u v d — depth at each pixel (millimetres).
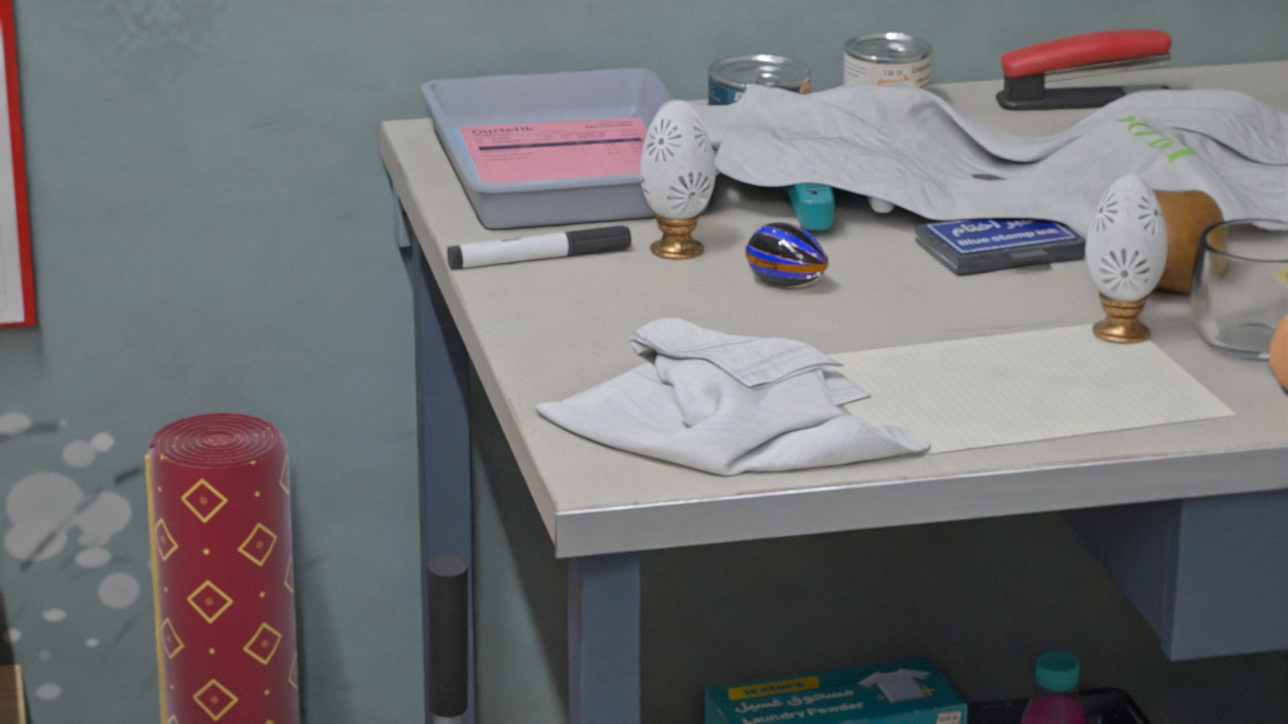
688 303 2223
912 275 2274
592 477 1957
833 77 2665
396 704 2802
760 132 2414
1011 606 2904
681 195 2273
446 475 2646
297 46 2552
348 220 2619
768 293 2241
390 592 2759
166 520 2555
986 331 2177
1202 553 2043
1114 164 2380
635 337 2124
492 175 2447
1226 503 2032
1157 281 2145
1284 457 2012
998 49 2689
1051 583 2904
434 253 2334
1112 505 2152
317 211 2610
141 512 2678
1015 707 2607
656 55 2623
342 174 2602
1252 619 2071
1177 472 1999
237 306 2626
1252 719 3012
